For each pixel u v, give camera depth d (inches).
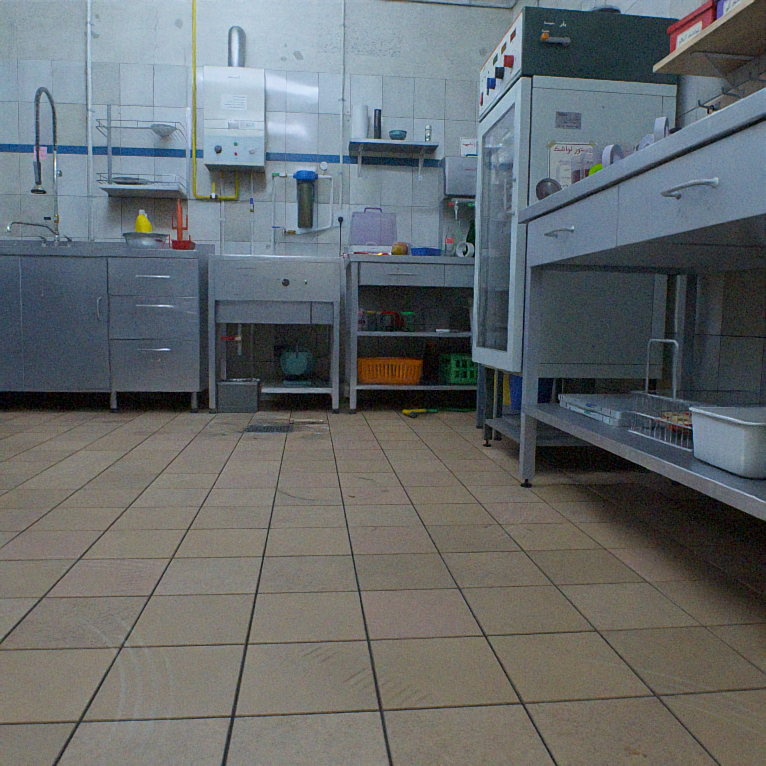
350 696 36.48
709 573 55.19
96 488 79.24
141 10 153.90
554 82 84.85
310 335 165.72
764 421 51.00
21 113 153.40
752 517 71.45
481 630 44.84
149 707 34.99
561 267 80.71
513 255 87.62
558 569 55.81
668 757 31.49
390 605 48.30
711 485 43.67
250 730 33.24
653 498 78.82
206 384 149.48
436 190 165.38
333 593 50.24
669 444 55.88
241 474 87.69
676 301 89.75
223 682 37.62
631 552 60.13
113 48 154.10
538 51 84.24
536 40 84.08
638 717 34.76
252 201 159.01
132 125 156.31
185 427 123.78
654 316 89.42
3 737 32.06
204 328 146.07
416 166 164.36
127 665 39.20
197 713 34.57
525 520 69.49
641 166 51.31
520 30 84.67
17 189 155.02
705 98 82.86
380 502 75.47
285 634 43.55
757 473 43.61
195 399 141.95
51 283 135.31
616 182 56.61
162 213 159.07
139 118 156.32
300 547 60.22
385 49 160.64
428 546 61.07
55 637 42.37
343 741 32.51
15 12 151.01
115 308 136.74
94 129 155.48
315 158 161.54
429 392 170.33
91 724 33.35
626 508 74.43
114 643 41.82
